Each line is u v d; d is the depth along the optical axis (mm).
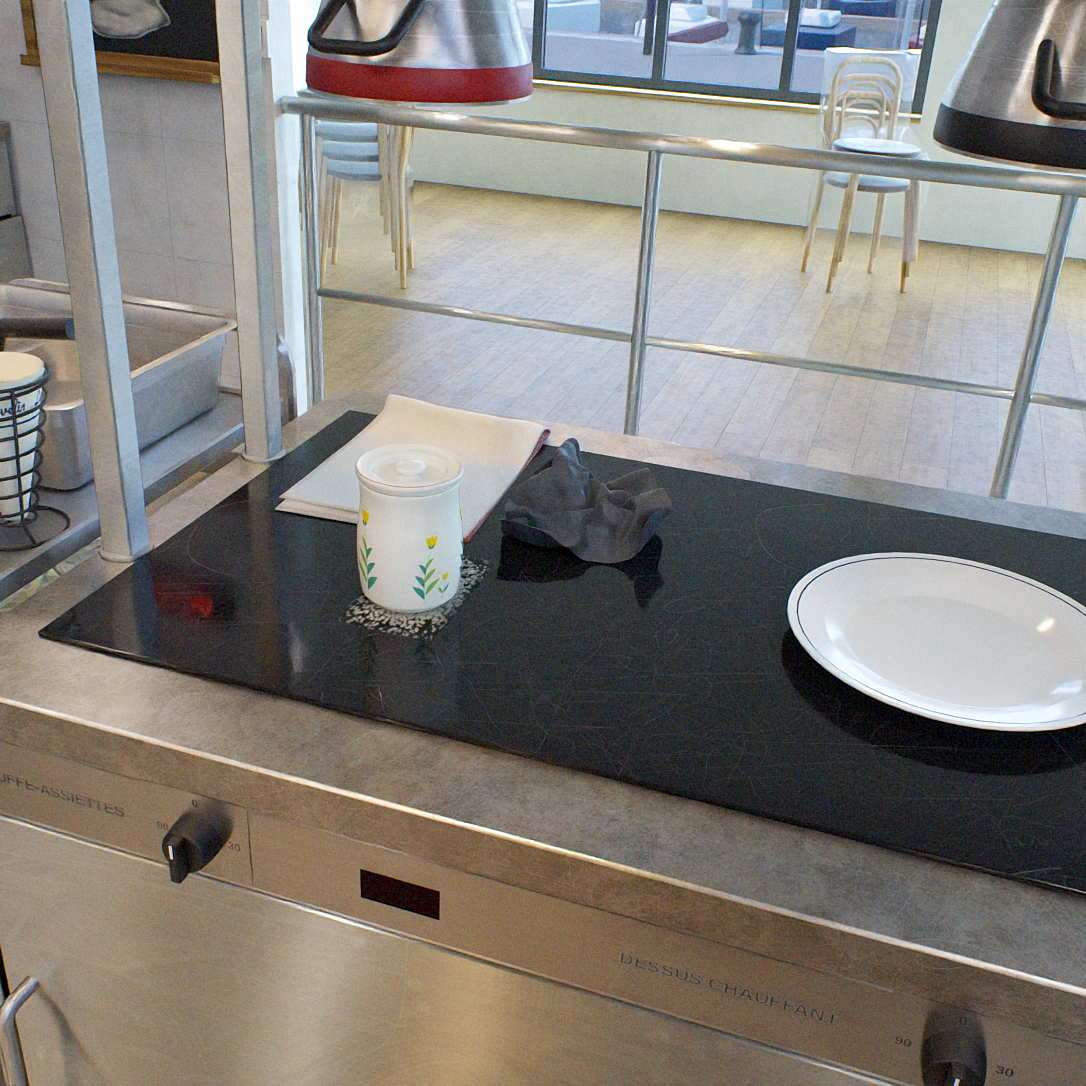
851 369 2742
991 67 774
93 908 960
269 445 1275
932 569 1088
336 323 4698
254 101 1128
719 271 5706
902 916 730
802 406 4121
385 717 878
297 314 3185
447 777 827
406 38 861
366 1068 932
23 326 1282
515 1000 846
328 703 890
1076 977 693
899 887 752
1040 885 757
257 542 1109
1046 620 1025
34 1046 1071
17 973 1032
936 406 4186
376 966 879
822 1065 780
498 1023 862
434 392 4070
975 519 1241
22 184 3213
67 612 985
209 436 1338
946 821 803
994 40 777
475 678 928
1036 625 1025
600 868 763
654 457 1345
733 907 741
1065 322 5211
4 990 1052
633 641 987
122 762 868
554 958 813
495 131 2771
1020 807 820
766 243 6270
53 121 916
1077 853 781
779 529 1186
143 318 1422
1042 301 2544
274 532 1128
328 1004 915
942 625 1023
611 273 5577
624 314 4997
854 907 735
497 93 896
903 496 1283
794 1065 787
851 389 4301
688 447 1376
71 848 937
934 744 880
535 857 777
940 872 766
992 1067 731
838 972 735
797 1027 769
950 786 837
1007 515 1253
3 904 997
